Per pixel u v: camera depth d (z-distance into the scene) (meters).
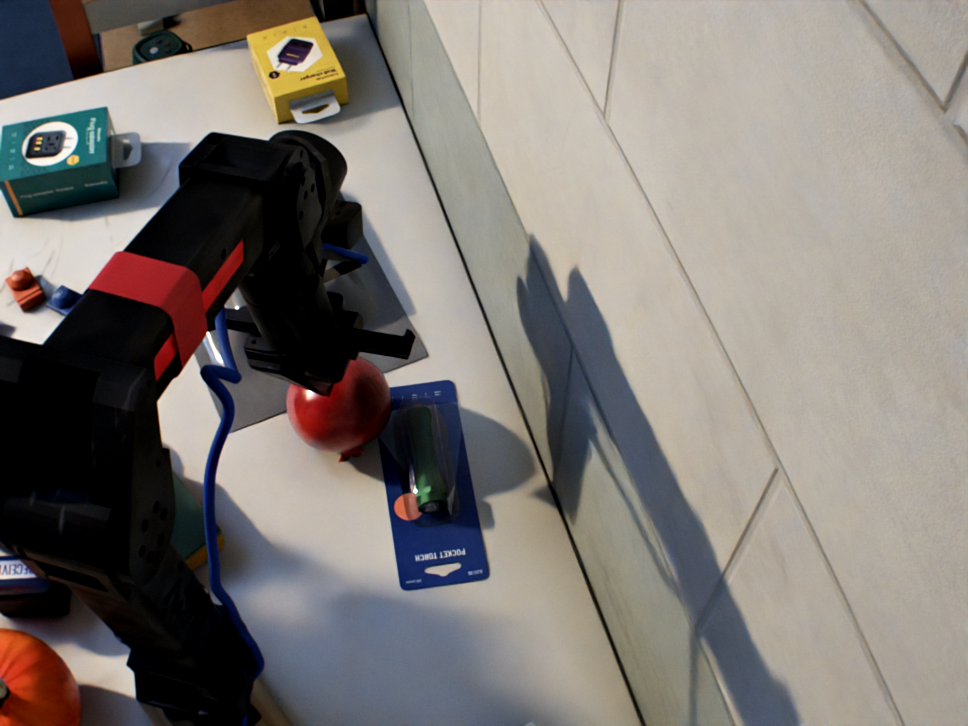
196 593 0.698
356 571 0.963
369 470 1.014
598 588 0.939
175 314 0.576
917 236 0.359
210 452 0.660
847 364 0.429
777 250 0.463
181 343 0.591
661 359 0.641
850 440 0.442
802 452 0.489
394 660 0.922
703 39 0.476
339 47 1.302
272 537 0.976
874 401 0.416
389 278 1.126
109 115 1.174
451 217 1.150
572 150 0.700
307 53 1.236
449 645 0.931
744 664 0.631
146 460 0.536
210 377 0.625
